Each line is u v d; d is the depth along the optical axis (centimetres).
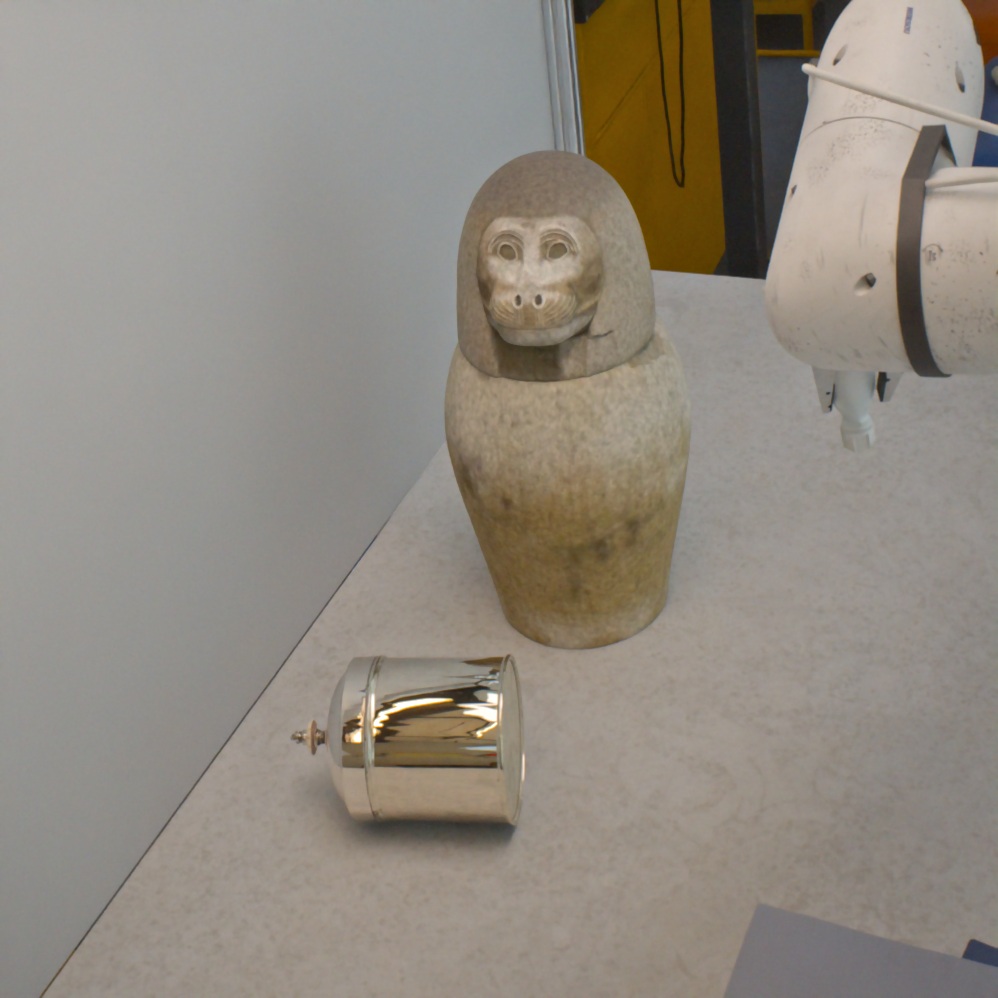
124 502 158.3
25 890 149.0
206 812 166.9
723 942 143.7
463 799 154.2
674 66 343.8
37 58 145.0
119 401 156.9
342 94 188.2
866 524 186.0
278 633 182.4
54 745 151.4
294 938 152.0
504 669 155.8
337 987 146.7
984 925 140.6
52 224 147.7
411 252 203.6
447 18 208.6
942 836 149.0
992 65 266.1
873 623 172.8
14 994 148.4
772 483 195.0
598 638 176.3
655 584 176.5
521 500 169.6
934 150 108.5
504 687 156.7
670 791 158.7
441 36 207.4
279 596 182.2
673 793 158.5
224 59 168.6
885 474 192.7
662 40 336.8
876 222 107.5
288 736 173.9
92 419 153.7
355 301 192.9
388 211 198.3
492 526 174.0
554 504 168.4
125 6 154.8
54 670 150.9
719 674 170.5
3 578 144.5
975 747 156.8
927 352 106.6
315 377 186.3
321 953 150.1
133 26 156.0
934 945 139.8
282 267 179.5
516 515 170.7
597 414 166.3
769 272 112.3
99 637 156.1
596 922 147.7
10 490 144.7
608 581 172.8
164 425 163.0
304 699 178.1
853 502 189.6
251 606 177.6
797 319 110.3
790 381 211.5
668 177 343.2
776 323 111.9
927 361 107.2
